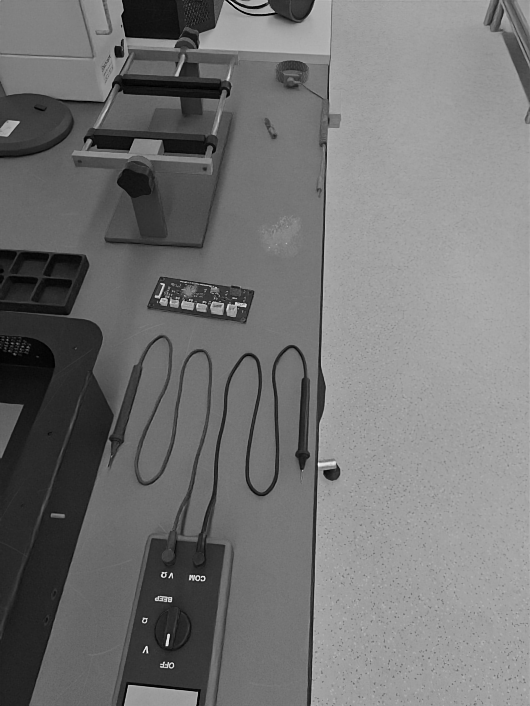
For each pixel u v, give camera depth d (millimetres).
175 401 623
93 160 695
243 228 806
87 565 512
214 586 467
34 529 435
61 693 450
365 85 2600
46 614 464
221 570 475
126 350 667
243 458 580
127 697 417
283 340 678
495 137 2337
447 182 2139
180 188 845
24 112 953
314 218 822
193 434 597
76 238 790
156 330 686
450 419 1488
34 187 862
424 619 1183
